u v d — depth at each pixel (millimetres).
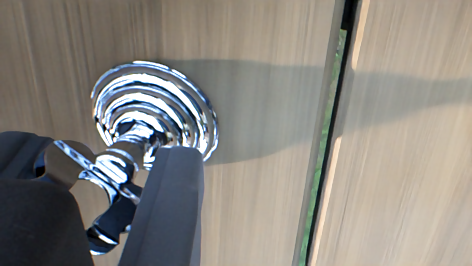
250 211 160
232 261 173
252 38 126
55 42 120
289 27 125
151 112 121
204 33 123
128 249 80
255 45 127
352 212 166
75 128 135
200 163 110
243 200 157
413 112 146
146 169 138
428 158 157
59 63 123
